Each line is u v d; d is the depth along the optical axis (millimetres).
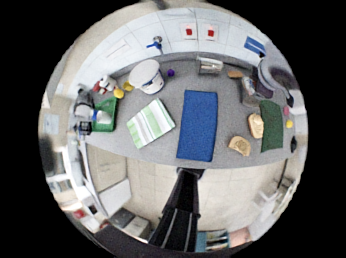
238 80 312
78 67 182
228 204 1024
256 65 215
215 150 341
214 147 342
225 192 1073
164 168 1333
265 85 80
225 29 97
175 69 394
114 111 447
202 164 351
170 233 193
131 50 284
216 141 341
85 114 496
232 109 326
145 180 1411
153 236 161
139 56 351
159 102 375
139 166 1443
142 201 1428
